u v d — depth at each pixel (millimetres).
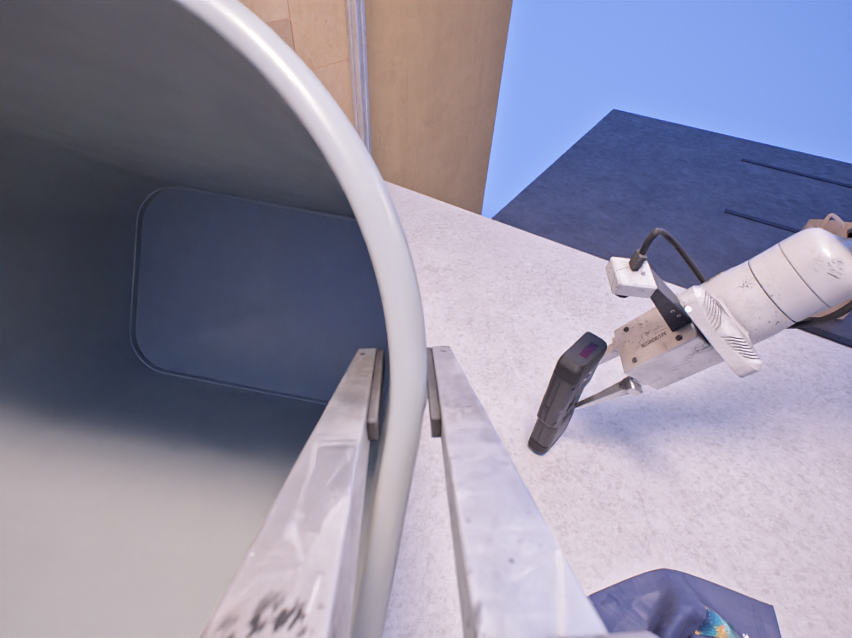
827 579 518
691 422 669
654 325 470
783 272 376
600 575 510
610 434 647
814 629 480
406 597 485
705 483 598
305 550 52
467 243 993
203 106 152
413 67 1435
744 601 495
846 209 2931
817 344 806
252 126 166
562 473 599
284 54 76
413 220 1053
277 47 76
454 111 1766
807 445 649
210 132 189
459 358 742
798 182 3201
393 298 81
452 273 910
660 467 613
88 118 206
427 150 1718
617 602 489
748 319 397
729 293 405
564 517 556
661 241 2542
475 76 1790
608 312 844
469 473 64
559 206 2786
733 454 633
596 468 607
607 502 573
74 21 103
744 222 2744
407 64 1403
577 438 640
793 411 693
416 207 1098
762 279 387
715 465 619
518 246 993
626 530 548
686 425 665
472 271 918
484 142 2120
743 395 712
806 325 398
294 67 76
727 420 675
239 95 130
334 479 64
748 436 656
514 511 57
